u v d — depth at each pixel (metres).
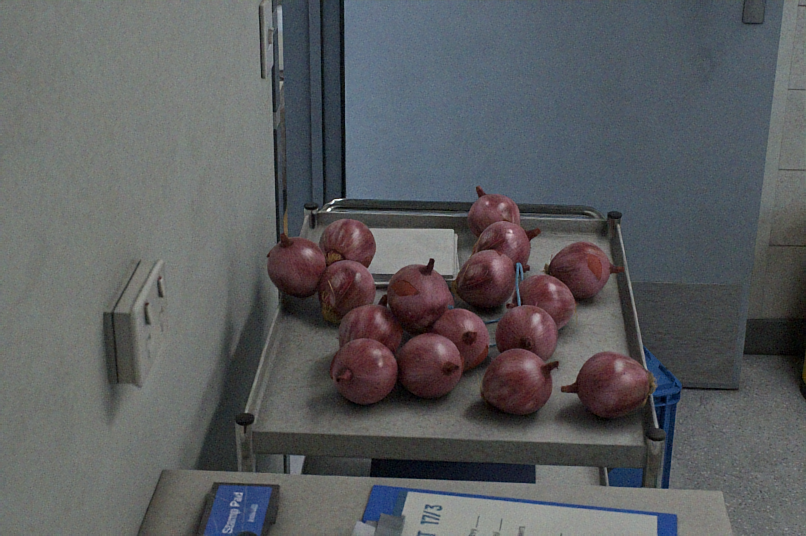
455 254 2.108
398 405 1.745
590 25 3.246
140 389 1.482
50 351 1.164
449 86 3.324
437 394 1.740
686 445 3.369
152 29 1.484
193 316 1.747
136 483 1.477
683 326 3.535
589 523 1.502
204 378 1.831
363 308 1.794
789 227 3.638
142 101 1.451
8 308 1.056
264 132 2.269
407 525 1.496
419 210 2.287
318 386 1.786
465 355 1.785
